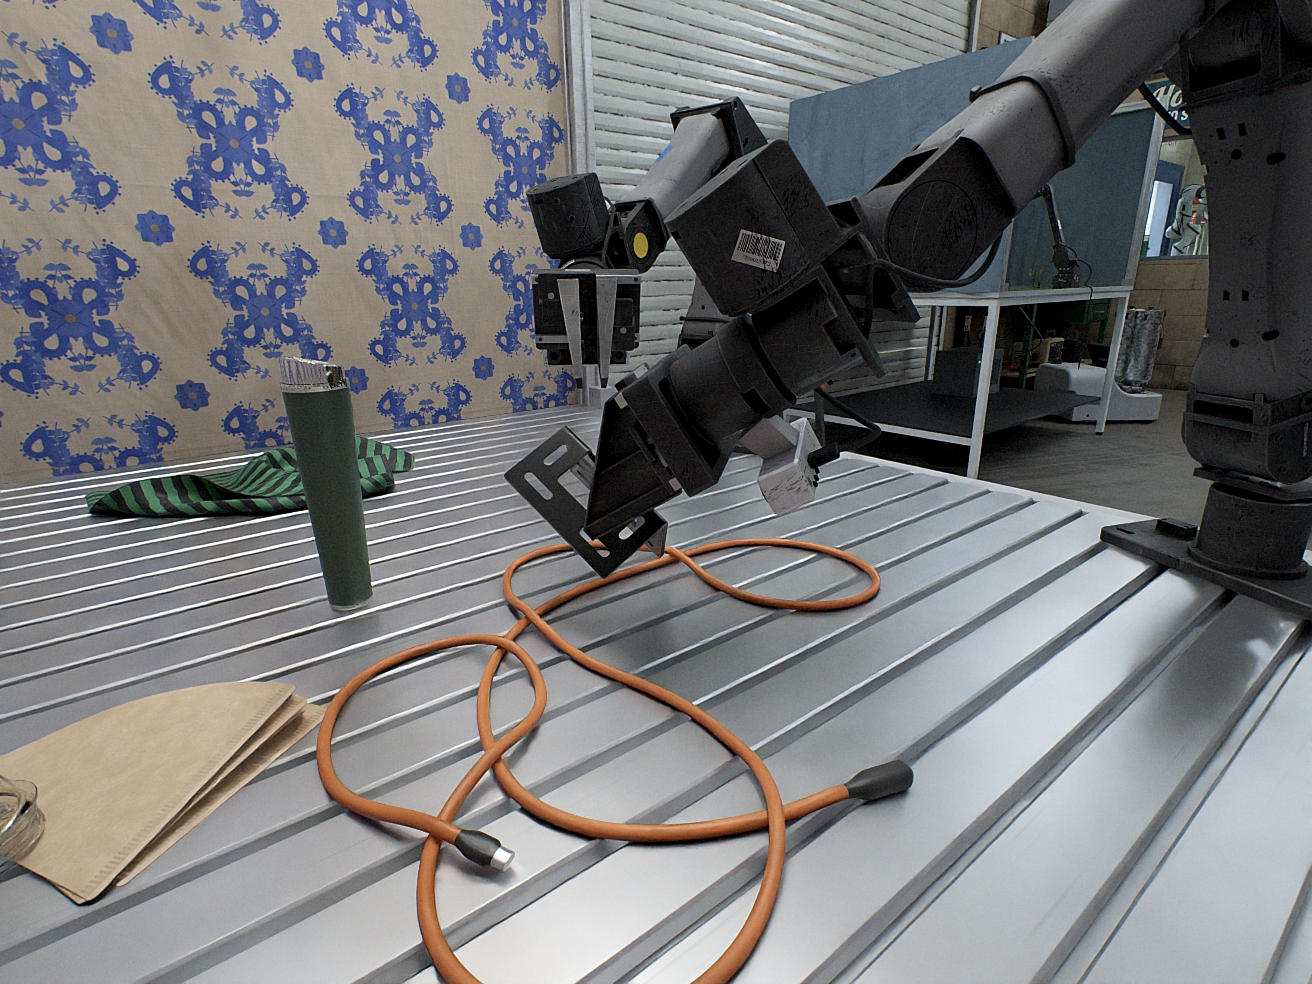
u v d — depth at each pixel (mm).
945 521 643
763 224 328
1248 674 390
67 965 234
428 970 230
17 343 814
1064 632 442
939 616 463
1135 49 349
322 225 983
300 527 667
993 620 456
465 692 390
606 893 258
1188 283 5511
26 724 366
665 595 502
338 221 994
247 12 875
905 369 5019
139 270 868
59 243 816
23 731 360
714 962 231
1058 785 308
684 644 434
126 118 828
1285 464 458
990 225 366
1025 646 423
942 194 354
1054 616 460
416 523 665
